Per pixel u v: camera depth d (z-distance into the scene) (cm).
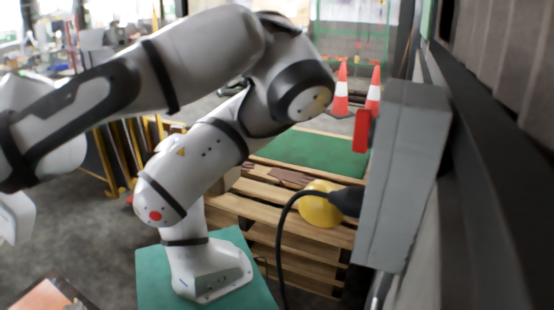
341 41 597.3
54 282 57.4
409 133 32.6
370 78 600.2
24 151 26.3
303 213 137.3
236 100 49.5
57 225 183.6
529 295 9.7
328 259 129.1
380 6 509.8
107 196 220.3
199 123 51.5
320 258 130.7
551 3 21.2
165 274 72.3
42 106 26.6
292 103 37.6
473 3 61.6
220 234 87.5
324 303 140.3
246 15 33.4
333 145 207.0
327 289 146.0
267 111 46.6
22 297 51.7
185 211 48.4
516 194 16.5
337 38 598.0
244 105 48.1
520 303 9.9
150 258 77.0
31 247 160.6
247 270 74.1
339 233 127.4
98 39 568.3
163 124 277.0
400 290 38.3
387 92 36.0
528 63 31.3
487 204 17.6
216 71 34.2
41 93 34.7
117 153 197.7
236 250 73.5
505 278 12.1
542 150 24.8
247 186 161.2
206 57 32.7
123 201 215.4
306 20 602.6
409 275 34.7
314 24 604.9
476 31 55.1
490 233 15.8
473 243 18.5
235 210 142.2
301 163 183.9
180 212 47.4
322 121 369.8
